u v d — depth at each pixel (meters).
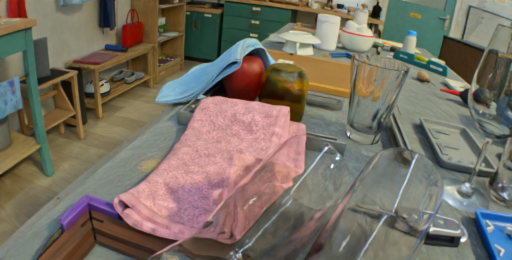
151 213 0.264
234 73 0.519
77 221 0.255
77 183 0.323
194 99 0.516
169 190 0.305
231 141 0.414
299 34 1.000
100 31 2.599
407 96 0.748
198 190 0.317
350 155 0.451
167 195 0.298
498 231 0.312
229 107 0.454
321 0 4.037
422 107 0.688
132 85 2.765
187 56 4.116
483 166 0.449
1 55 1.182
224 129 0.431
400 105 0.679
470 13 3.604
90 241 0.247
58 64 2.196
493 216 0.326
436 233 0.291
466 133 0.555
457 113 0.688
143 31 3.008
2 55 1.188
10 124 1.833
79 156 1.900
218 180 0.337
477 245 0.297
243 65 0.517
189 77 0.575
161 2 3.148
